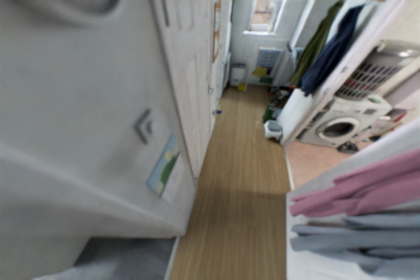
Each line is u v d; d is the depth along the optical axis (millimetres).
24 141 177
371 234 560
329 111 1669
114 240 1398
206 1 857
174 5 483
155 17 384
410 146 634
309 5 2068
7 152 156
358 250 696
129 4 299
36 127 186
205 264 1281
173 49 530
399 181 542
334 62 1284
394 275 512
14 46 157
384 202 604
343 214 861
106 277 1225
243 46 2889
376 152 773
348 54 1149
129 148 378
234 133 2367
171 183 767
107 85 280
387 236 515
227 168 1930
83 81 234
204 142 1810
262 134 2353
